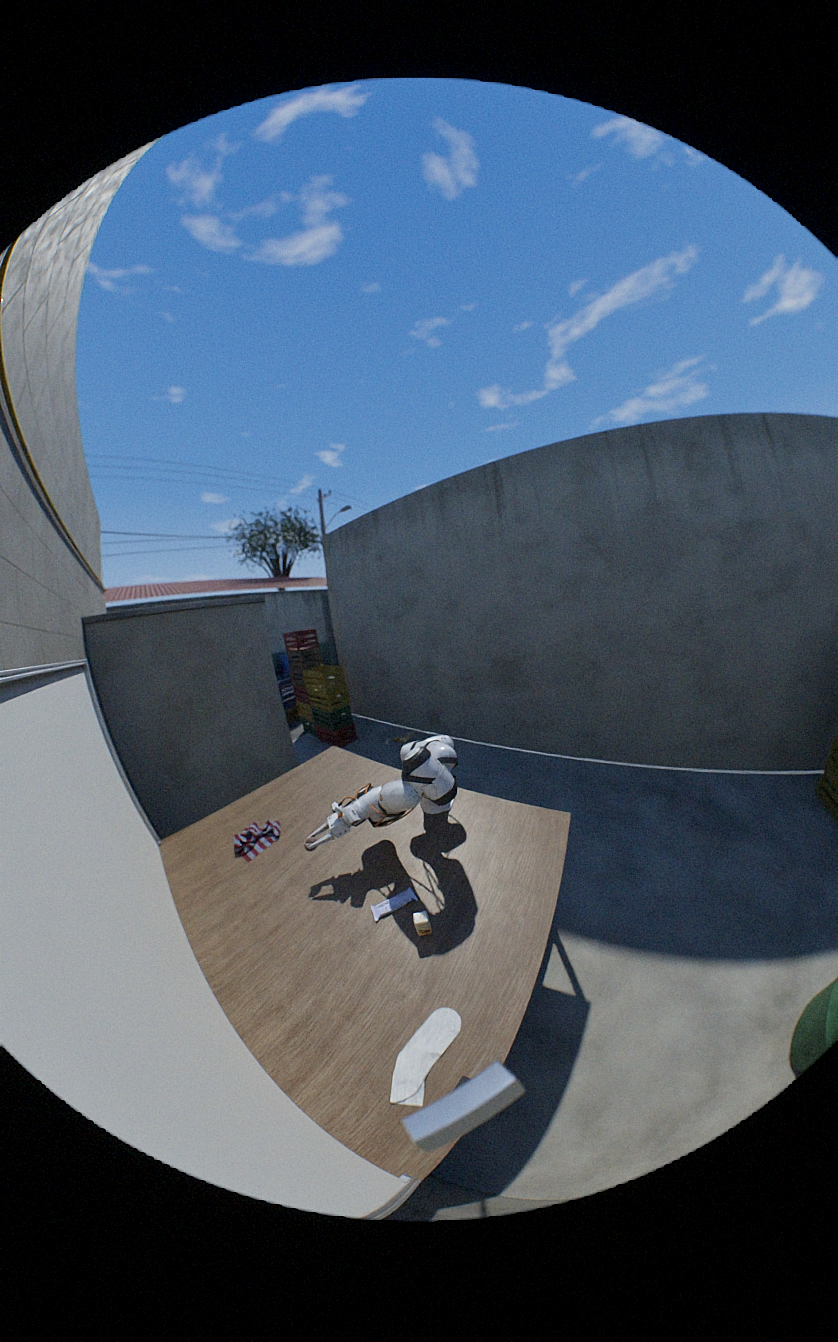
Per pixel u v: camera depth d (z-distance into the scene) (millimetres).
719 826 1095
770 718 1243
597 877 1163
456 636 3069
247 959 437
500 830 947
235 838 935
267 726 2139
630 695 2054
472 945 509
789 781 1023
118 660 1202
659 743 1928
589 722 2332
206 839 918
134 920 263
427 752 791
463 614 2955
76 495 844
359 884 757
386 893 718
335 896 705
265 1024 263
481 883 718
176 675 1533
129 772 1191
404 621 3488
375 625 3828
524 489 2245
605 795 1841
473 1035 266
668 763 1884
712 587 1472
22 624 358
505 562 2541
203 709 1689
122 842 453
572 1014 485
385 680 3943
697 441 1231
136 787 1212
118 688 1195
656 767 1956
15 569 315
